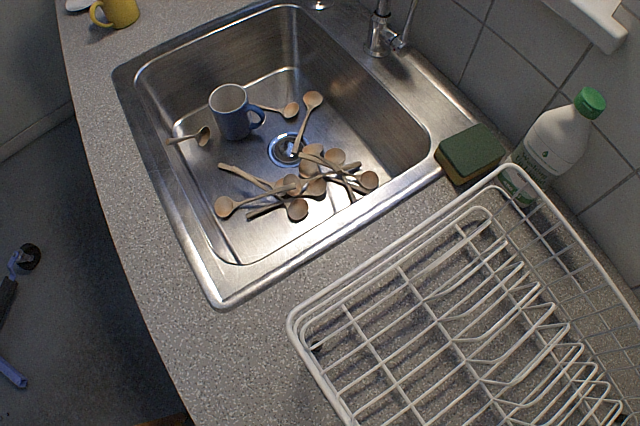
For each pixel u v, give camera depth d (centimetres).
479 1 44.9
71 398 114.3
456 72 57.6
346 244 47.2
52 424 109.0
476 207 46.6
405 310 43.3
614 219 41.8
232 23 67.2
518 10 40.2
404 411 36.0
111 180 51.8
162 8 71.0
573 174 45.6
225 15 68.0
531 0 37.5
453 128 55.0
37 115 160.7
